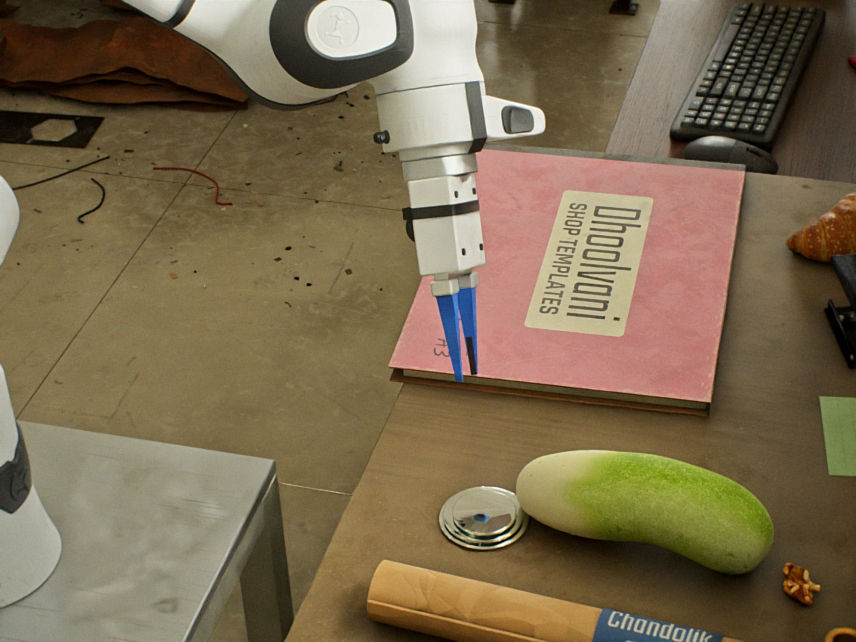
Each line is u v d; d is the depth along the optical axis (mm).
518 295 1681
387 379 2988
